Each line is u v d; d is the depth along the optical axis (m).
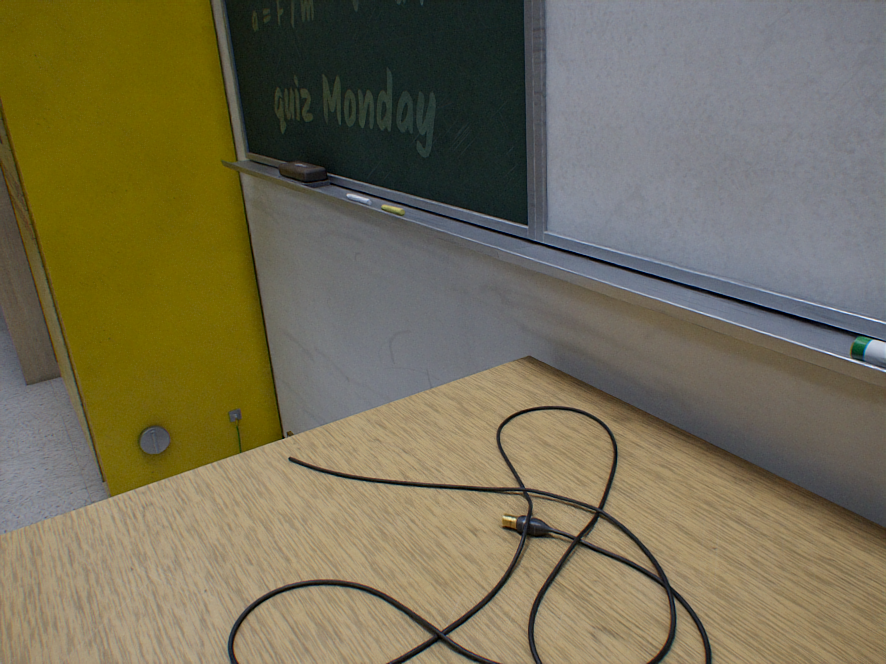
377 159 1.135
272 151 1.517
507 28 0.801
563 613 0.503
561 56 0.743
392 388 1.342
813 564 0.532
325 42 1.184
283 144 1.454
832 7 0.509
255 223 1.783
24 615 0.533
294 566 0.565
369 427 0.763
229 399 1.930
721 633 0.478
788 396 0.635
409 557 0.567
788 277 0.590
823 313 0.566
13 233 2.582
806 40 0.530
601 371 0.836
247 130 1.616
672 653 0.465
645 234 0.708
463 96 0.902
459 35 0.878
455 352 1.110
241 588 0.546
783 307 0.594
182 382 1.846
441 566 0.555
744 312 0.611
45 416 2.496
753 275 0.618
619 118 0.699
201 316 1.825
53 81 1.513
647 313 0.752
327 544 0.588
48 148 1.542
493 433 0.736
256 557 0.578
